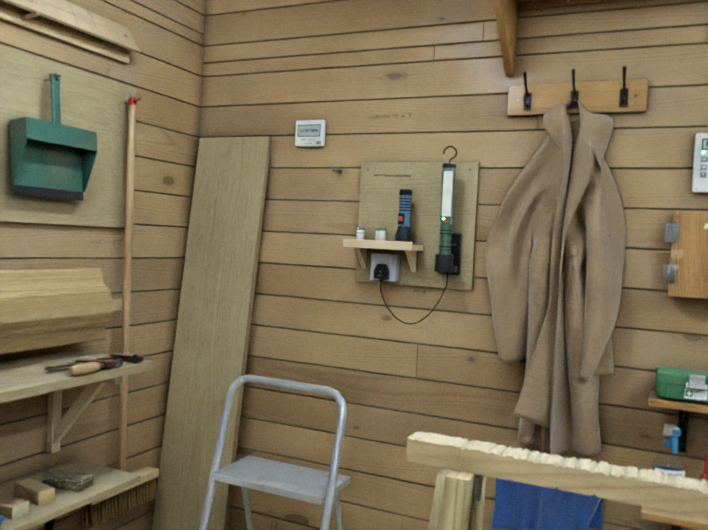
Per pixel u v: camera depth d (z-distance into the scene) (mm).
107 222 2138
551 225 1939
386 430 2246
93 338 1982
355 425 2293
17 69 1812
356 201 2289
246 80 2464
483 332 2107
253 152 2416
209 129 2535
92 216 2080
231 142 2461
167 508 2391
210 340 2399
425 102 2180
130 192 2157
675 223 1810
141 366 1906
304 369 2373
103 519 2094
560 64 2004
